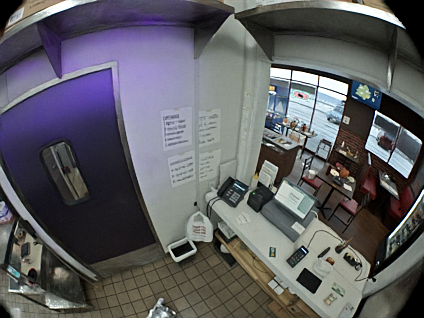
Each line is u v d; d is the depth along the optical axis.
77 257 0.965
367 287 0.356
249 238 1.037
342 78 2.408
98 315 0.826
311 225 1.066
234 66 0.946
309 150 4.253
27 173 0.483
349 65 0.376
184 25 0.619
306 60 0.572
